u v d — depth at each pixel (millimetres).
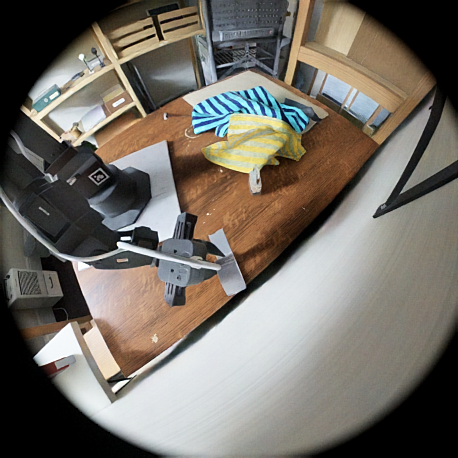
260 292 288
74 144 1052
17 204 82
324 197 381
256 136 383
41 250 1100
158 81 1477
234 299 472
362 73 387
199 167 422
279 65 1576
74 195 144
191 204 383
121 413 129
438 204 63
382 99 389
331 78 780
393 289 56
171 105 540
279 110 450
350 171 410
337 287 101
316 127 474
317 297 112
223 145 434
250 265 330
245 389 72
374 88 386
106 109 1183
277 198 383
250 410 54
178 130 481
